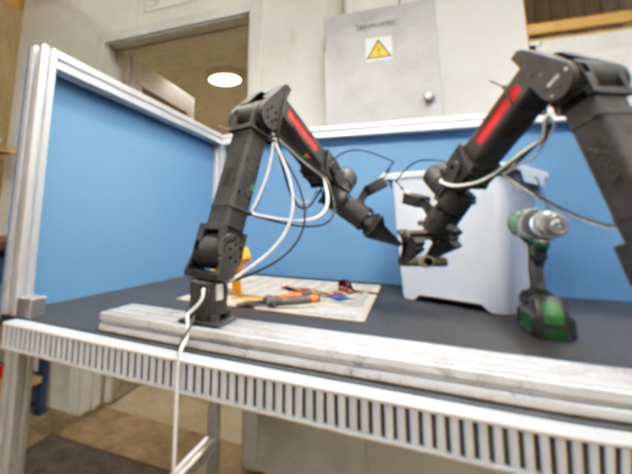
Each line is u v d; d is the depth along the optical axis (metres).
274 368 0.505
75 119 0.942
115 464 1.579
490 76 1.457
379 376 0.462
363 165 1.390
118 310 0.673
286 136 0.814
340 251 1.377
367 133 1.364
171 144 1.329
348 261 1.360
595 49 3.041
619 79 0.496
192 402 2.172
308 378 0.476
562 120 1.133
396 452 1.386
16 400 0.711
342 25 1.581
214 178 1.597
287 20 1.849
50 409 2.037
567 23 3.199
